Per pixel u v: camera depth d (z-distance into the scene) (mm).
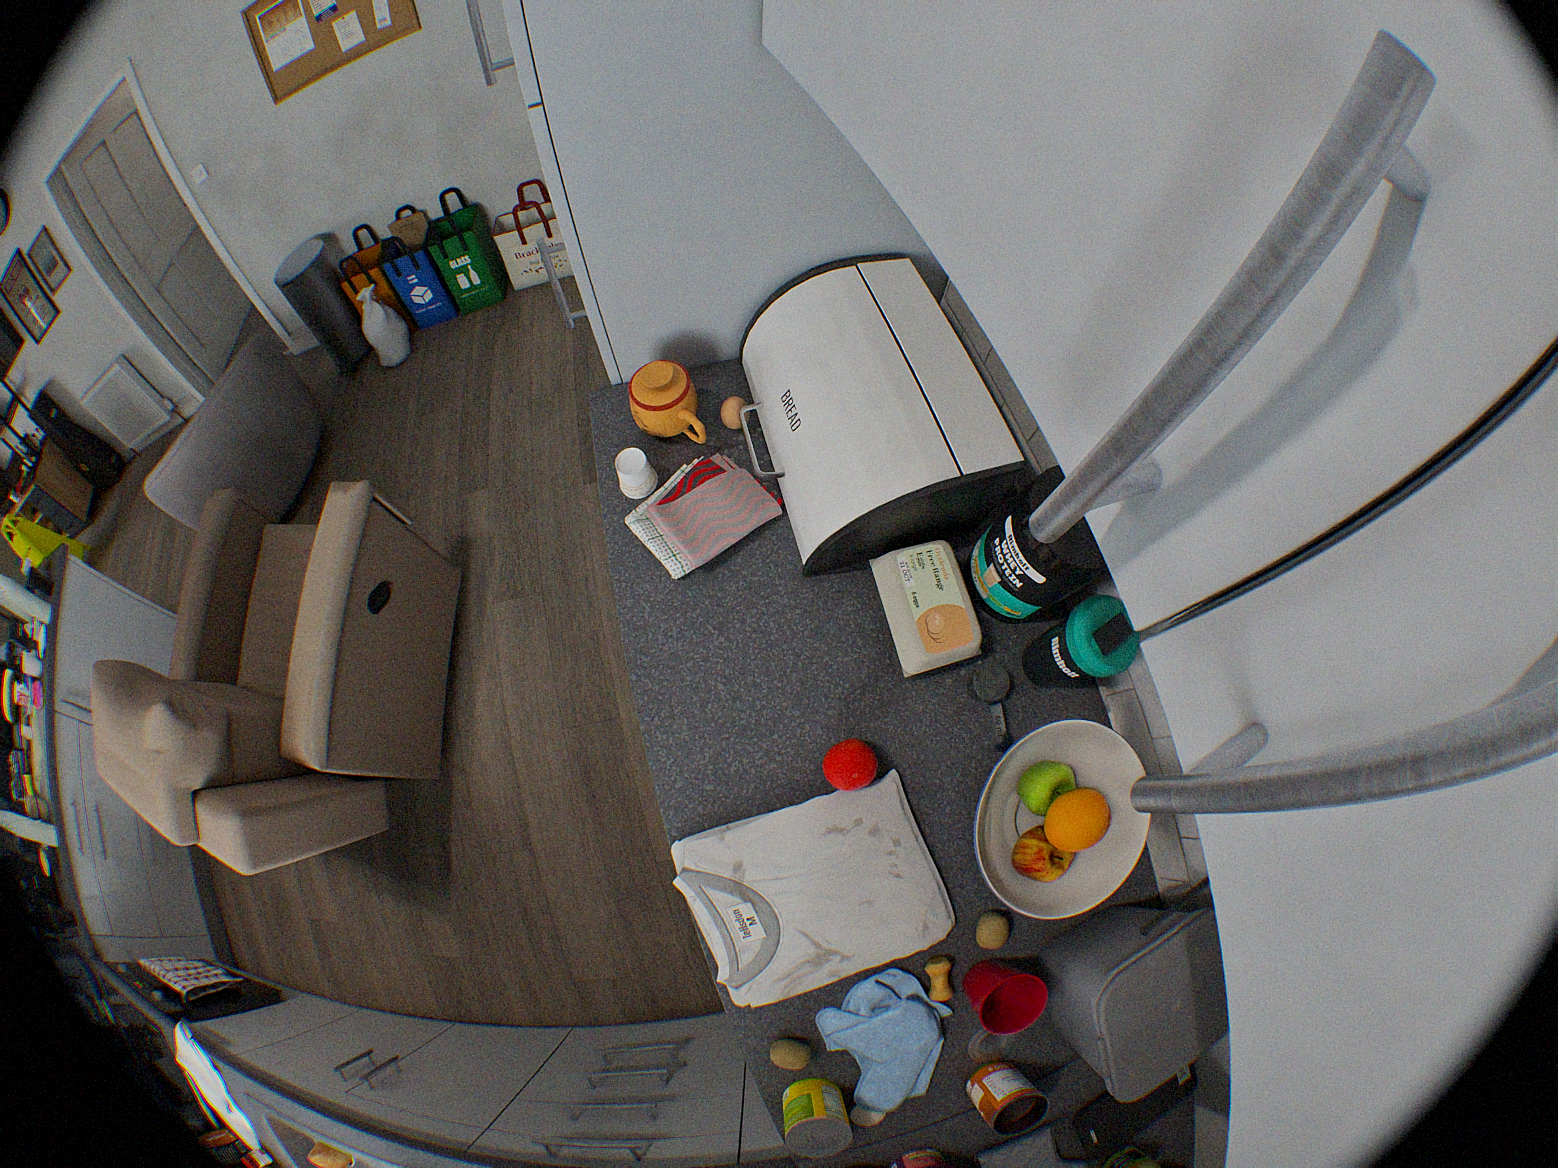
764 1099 402
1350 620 85
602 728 1437
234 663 958
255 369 1252
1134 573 174
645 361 819
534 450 1821
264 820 554
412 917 1084
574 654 1525
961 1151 345
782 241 686
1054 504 151
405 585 1207
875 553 714
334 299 1677
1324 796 61
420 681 1232
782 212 641
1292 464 100
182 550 1494
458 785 1310
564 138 458
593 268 631
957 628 617
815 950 489
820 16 281
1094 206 145
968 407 627
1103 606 535
